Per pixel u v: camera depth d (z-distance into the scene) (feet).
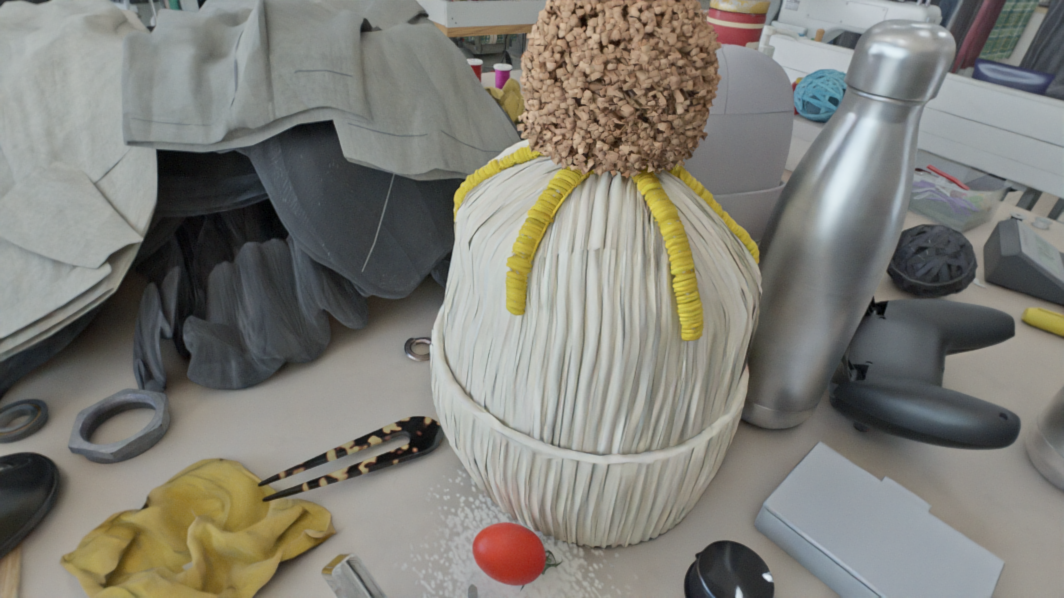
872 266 0.978
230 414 1.209
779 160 1.843
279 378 1.309
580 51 0.691
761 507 1.098
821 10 5.509
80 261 1.111
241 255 1.331
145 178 1.169
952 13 10.265
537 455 0.862
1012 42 9.885
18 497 0.926
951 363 1.510
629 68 0.678
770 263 1.070
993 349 1.575
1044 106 3.529
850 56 4.463
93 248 1.114
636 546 1.014
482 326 0.872
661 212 0.759
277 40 1.086
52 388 1.235
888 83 0.842
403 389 1.305
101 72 1.214
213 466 1.079
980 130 3.862
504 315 0.834
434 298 1.613
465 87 1.309
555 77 0.734
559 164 0.837
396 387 1.309
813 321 1.051
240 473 1.057
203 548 0.928
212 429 1.172
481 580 0.945
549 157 0.871
